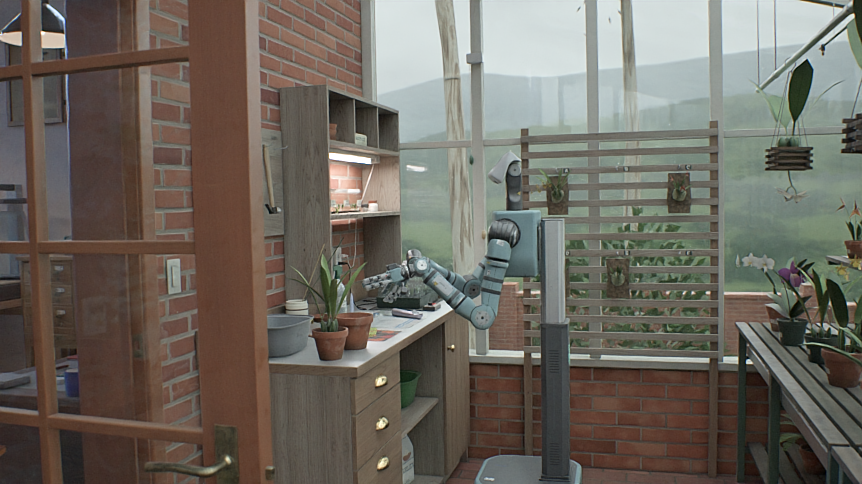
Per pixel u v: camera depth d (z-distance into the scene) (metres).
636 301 3.782
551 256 3.055
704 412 3.773
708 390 3.762
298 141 3.185
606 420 3.911
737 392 3.724
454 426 3.731
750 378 3.706
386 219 4.127
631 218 3.767
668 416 3.824
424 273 2.924
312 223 3.188
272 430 2.511
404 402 3.393
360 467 2.479
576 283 3.859
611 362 3.871
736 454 3.743
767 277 3.399
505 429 4.060
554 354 3.060
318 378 2.454
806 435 2.319
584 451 3.950
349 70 3.993
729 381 3.734
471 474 3.895
